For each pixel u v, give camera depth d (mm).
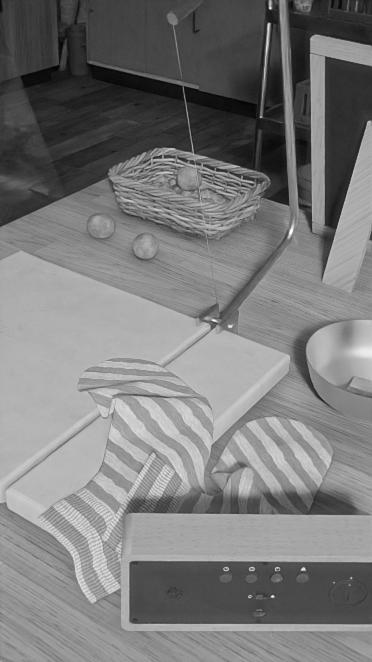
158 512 632
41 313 854
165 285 976
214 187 1172
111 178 1102
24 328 828
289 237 929
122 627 563
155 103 4604
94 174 3692
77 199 1176
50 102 4544
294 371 836
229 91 4387
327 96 966
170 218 1084
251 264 1029
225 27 4241
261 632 570
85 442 685
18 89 4706
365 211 954
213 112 4510
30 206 3375
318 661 552
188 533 544
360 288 988
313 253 1062
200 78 4455
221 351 807
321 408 786
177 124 4316
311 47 936
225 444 736
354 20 2200
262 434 743
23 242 1055
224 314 861
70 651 551
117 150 3958
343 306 951
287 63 786
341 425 766
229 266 1022
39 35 4611
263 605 557
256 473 699
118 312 862
